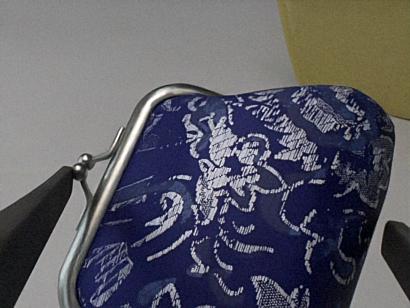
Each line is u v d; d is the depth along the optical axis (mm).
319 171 131
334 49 358
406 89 345
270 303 122
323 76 375
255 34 512
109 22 589
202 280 126
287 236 126
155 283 131
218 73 445
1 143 378
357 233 129
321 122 137
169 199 139
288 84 416
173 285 129
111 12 620
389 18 326
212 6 599
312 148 134
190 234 131
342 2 337
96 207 155
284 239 126
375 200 133
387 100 357
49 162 350
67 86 452
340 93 142
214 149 140
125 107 408
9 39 573
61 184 147
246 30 524
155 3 632
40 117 407
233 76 438
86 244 151
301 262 124
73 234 286
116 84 446
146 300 132
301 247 125
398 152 328
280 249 125
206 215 132
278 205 129
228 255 127
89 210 157
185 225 133
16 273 111
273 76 431
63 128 388
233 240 128
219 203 132
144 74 458
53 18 623
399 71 341
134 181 153
